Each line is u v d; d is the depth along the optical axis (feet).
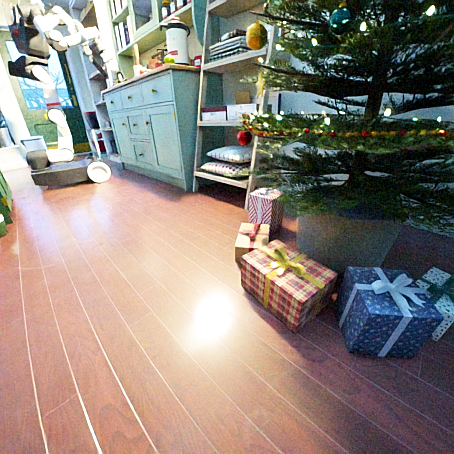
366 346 1.530
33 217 4.218
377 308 1.385
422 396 1.283
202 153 5.349
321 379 1.449
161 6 4.709
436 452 1.017
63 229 3.685
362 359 1.555
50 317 1.975
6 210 3.855
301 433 1.175
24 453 1.061
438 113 2.701
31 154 5.661
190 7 4.022
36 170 5.766
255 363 1.579
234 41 3.706
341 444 1.110
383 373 1.447
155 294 2.255
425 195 1.559
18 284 2.396
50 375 1.484
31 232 3.612
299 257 2.094
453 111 2.580
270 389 1.410
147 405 1.332
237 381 1.466
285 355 1.625
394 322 1.359
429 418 1.167
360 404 1.287
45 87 5.251
